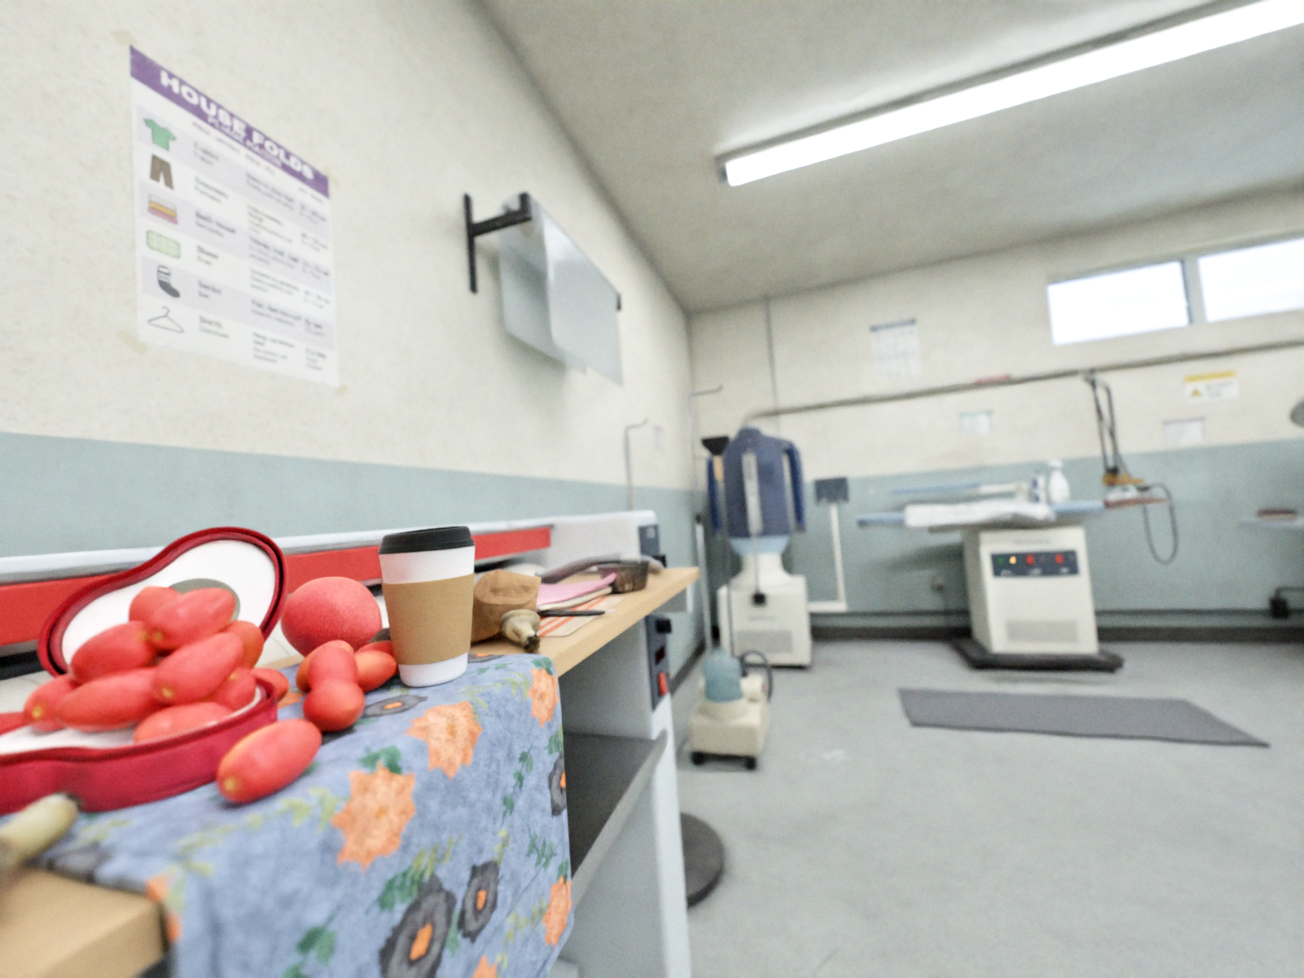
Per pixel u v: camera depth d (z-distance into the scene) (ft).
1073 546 8.950
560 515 5.650
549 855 1.154
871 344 11.884
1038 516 8.851
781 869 4.615
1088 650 8.841
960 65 6.168
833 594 12.018
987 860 4.530
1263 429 9.578
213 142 2.515
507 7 5.056
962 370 11.252
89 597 0.987
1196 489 9.877
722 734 6.440
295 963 0.611
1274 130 7.818
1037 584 9.111
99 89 2.108
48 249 1.918
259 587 1.138
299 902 0.623
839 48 5.806
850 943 3.795
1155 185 9.063
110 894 0.534
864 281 11.971
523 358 5.192
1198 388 9.901
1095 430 10.430
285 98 2.912
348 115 3.333
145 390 2.164
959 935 3.792
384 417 3.391
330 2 3.277
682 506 11.098
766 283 11.865
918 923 3.925
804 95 6.442
